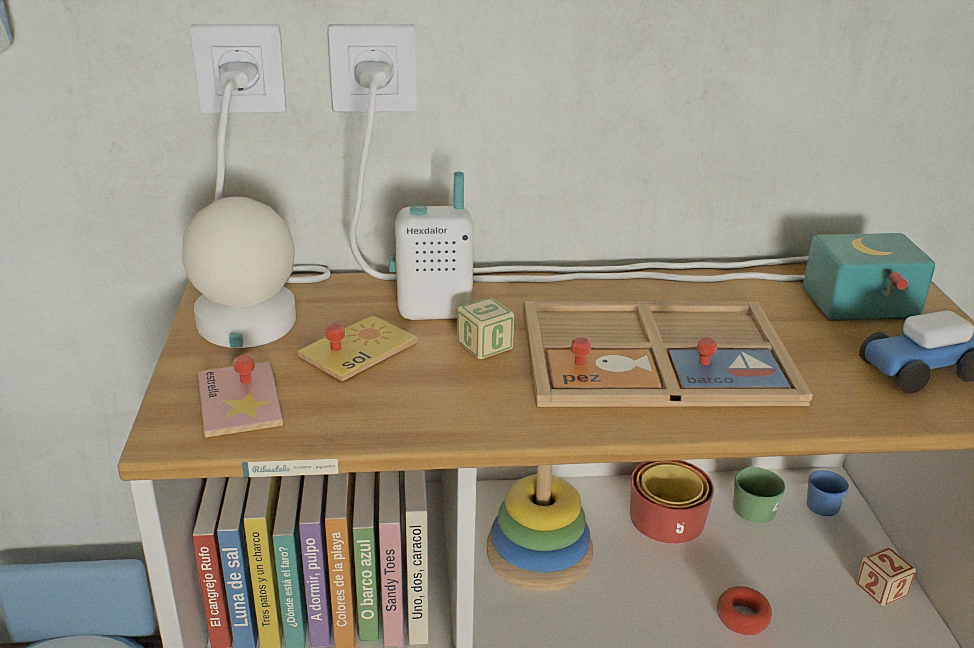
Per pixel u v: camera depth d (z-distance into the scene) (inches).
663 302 38.72
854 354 36.51
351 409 32.76
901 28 38.90
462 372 34.90
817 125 40.65
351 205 40.66
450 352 36.08
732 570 42.51
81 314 42.11
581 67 38.59
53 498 46.85
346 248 41.62
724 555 43.32
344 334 35.27
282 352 35.85
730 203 42.10
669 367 34.50
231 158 39.22
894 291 38.16
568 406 33.10
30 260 40.67
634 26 37.96
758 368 34.56
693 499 43.43
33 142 38.23
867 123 40.79
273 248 34.78
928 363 34.31
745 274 41.65
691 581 41.89
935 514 40.68
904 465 43.10
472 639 36.07
